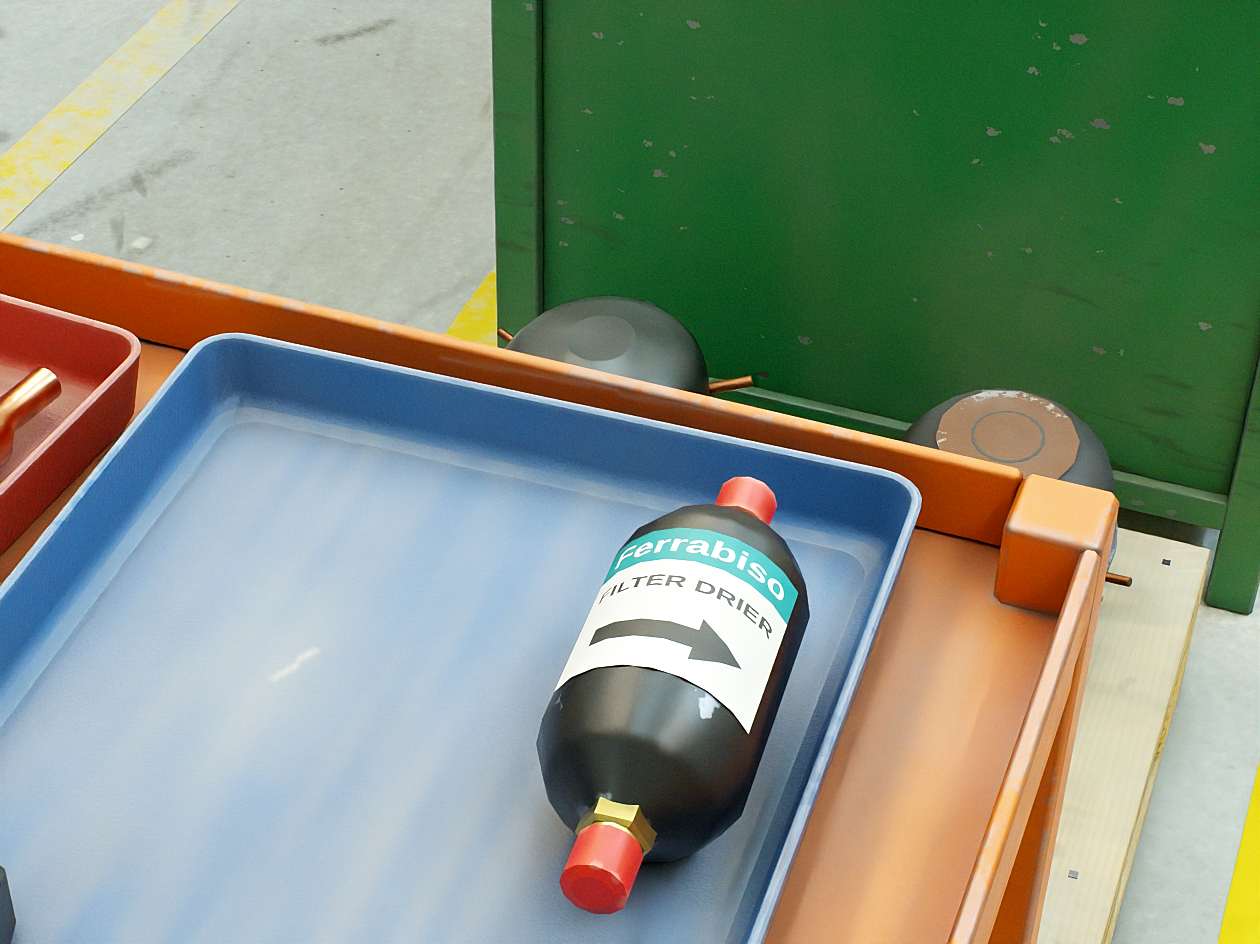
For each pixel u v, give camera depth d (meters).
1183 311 1.901
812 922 0.640
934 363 2.013
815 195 1.956
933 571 0.750
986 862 0.618
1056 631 0.687
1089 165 1.853
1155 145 1.824
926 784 0.680
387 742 0.682
